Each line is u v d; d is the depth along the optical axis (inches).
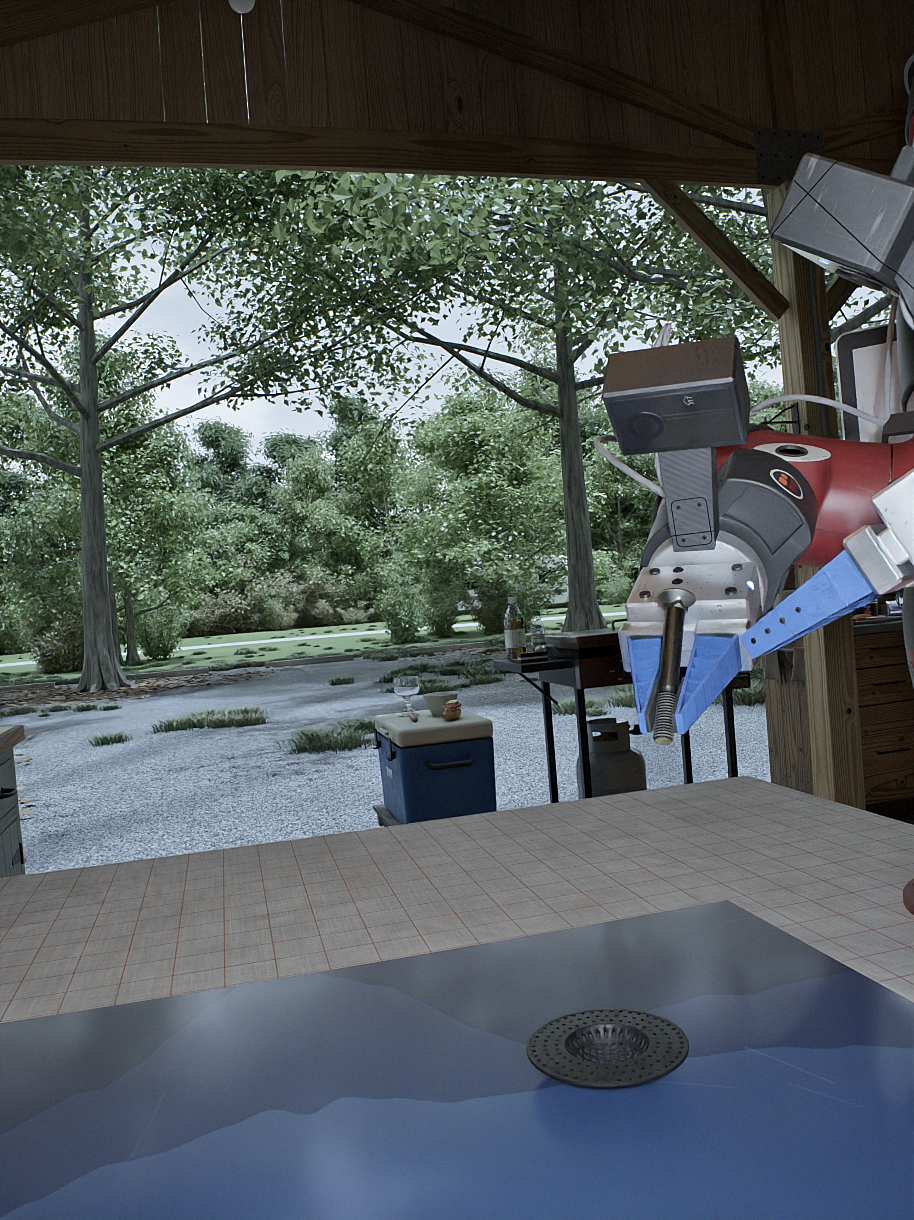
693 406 18.36
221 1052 28.24
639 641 18.90
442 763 144.31
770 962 31.61
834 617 15.43
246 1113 24.59
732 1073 24.64
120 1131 24.08
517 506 1159.37
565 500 725.31
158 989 33.59
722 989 29.85
